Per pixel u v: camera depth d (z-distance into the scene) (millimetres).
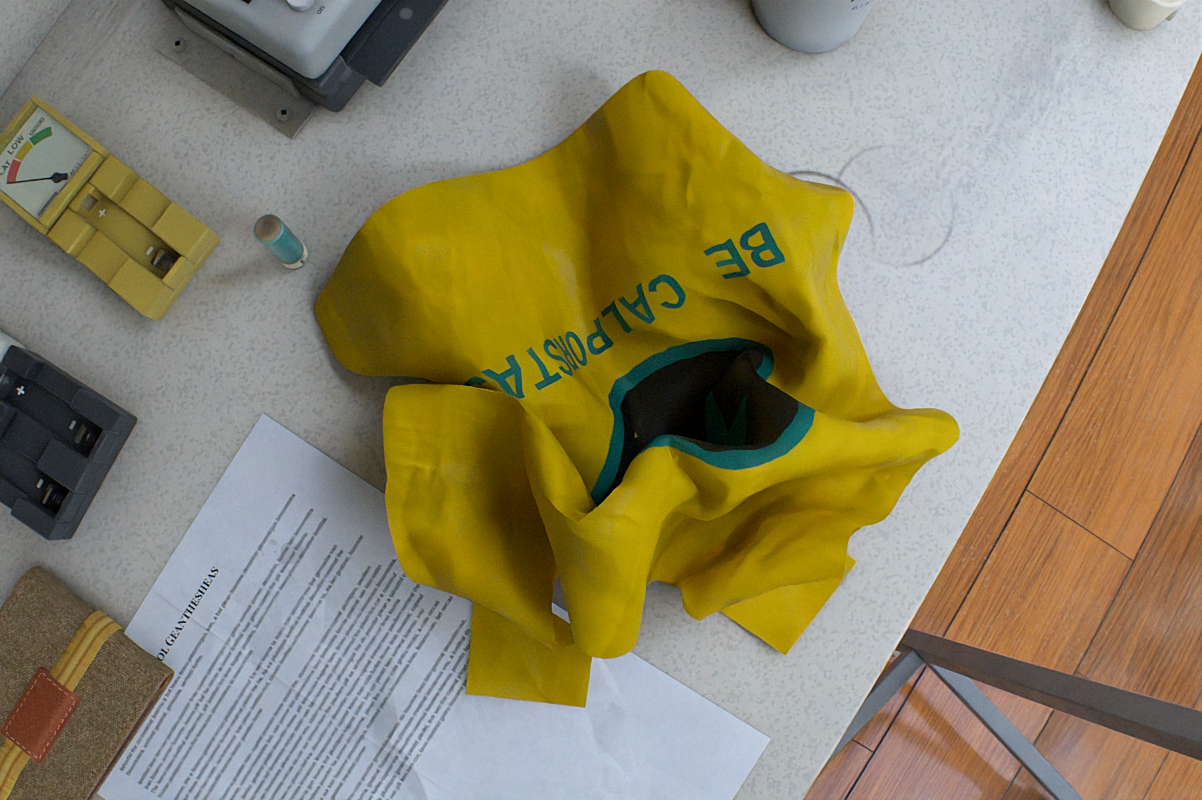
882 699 1106
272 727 466
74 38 512
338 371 488
